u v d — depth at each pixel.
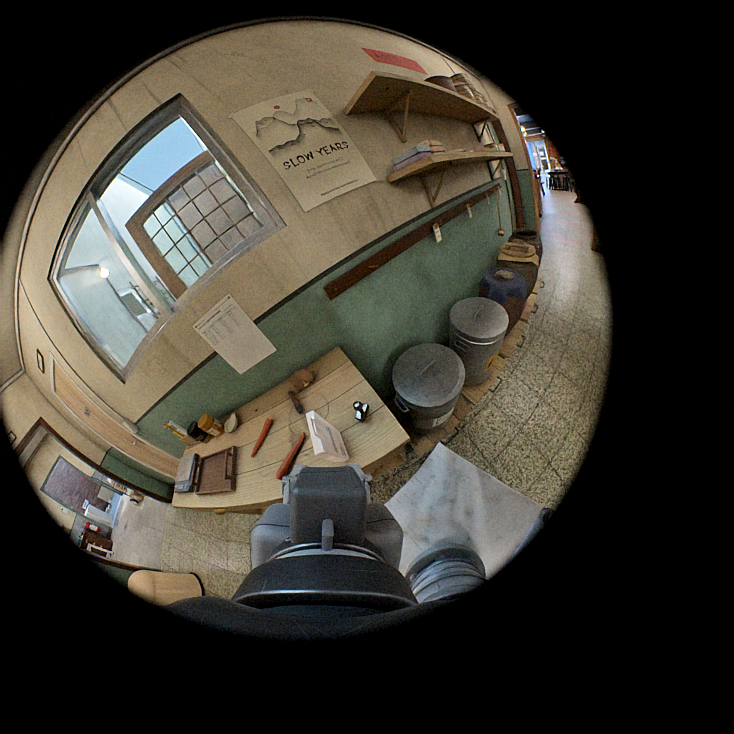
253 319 0.582
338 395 0.506
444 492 0.196
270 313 0.586
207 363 0.611
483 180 0.443
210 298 0.514
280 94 0.213
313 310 0.618
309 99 0.238
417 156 0.271
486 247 0.695
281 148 0.341
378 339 0.755
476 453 0.426
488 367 0.525
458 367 0.474
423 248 0.601
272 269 0.524
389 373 0.897
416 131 0.317
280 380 0.726
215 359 0.612
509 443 0.304
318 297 0.600
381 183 0.447
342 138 0.344
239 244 0.517
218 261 0.523
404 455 0.511
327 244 0.525
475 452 0.434
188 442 0.675
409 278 0.652
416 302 0.720
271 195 0.417
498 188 0.435
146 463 0.933
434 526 0.138
